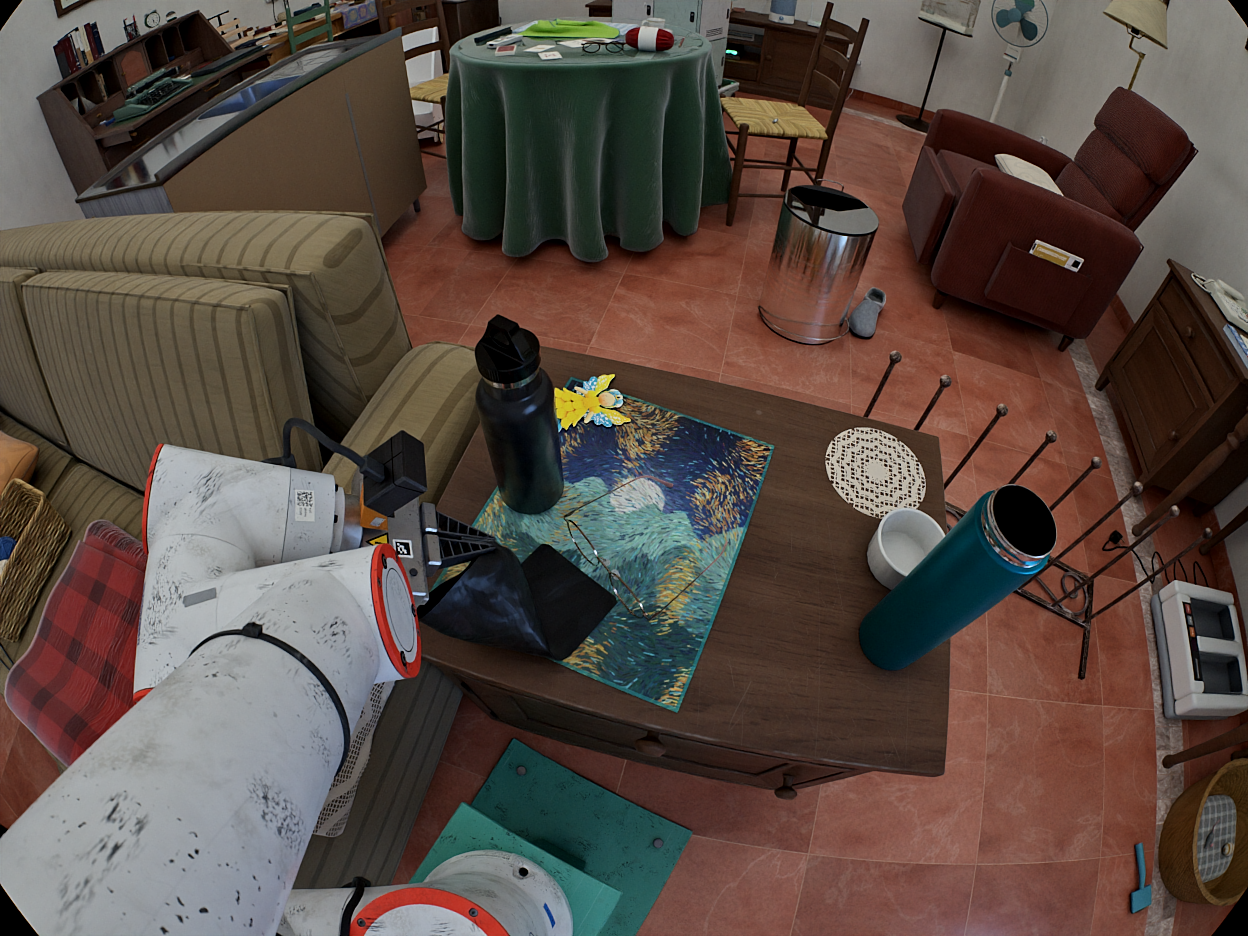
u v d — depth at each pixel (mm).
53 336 644
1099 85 2028
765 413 717
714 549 599
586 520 616
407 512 423
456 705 888
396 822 689
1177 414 1217
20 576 599
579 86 1403
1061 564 1244
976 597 367
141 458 723
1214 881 613
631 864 869
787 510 631
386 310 731
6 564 567
